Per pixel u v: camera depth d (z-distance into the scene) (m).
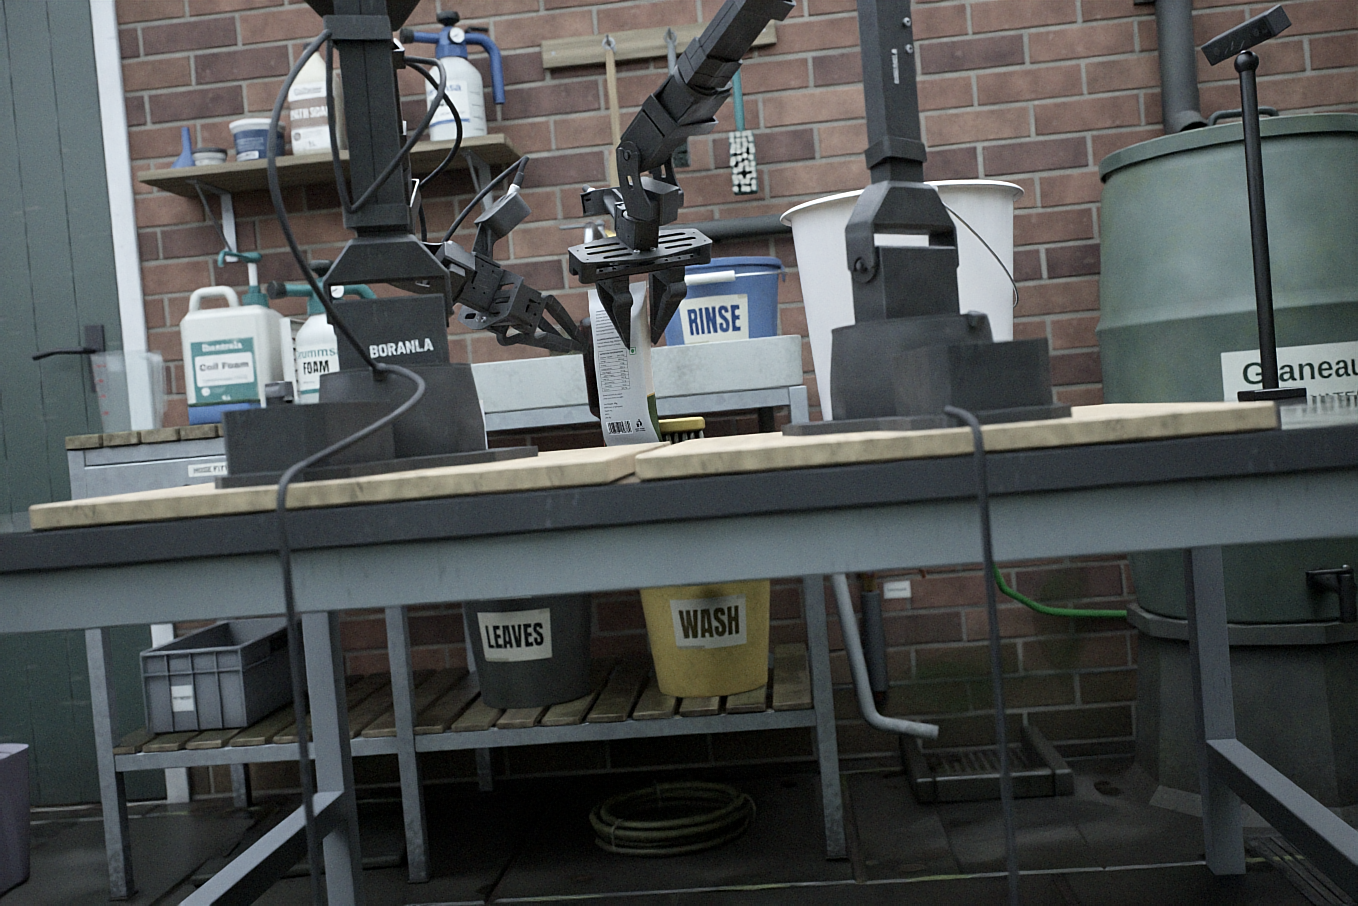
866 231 0.956
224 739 2.200
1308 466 0.766
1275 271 2.047
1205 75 2.596
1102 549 0.789
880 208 0.960
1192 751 2.194
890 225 0.966
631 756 2.736
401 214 1.014
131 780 2.832
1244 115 1.500
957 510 0.797
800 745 2.706
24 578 0.859
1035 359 0.812
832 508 0.805
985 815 2.259
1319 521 0.776
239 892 1.601
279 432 0.854
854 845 2.178
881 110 0.975
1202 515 0.783
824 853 2.137
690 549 0.814
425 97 2.731
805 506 0.796
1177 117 2.503
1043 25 2.619
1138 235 2.189
